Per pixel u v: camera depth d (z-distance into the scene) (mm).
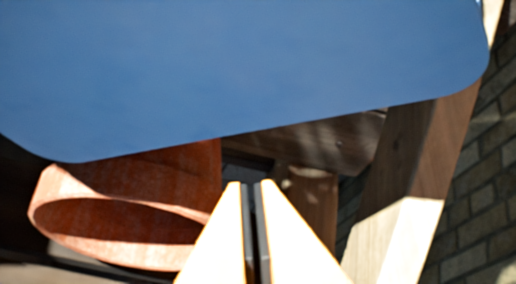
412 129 302
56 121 230
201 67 189
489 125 1618
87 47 186
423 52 171
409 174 294
